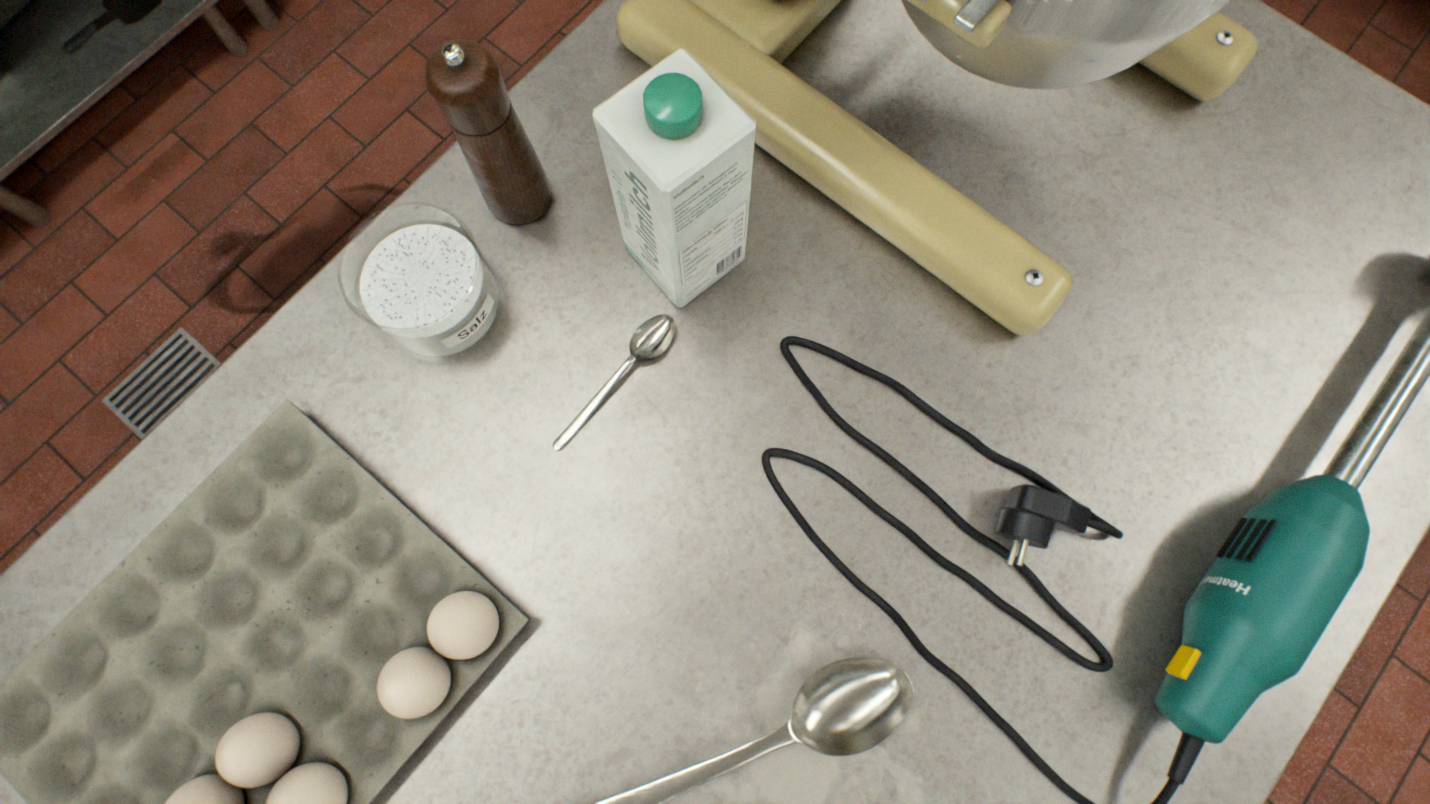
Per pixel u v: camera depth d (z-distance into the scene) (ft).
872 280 2.113
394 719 1.782
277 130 5.548
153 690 1.773
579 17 5.808
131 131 5.536
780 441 1.999
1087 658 1.873
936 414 1.998
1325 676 1.867
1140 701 1.849
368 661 1.807
